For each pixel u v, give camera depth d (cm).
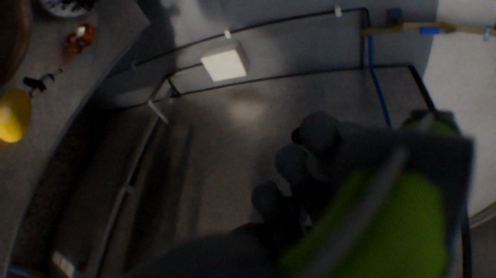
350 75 56.5
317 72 63.9
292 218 8.4
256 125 58.7
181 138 67.4
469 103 53.1
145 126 80.3
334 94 54.7
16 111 17.9
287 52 60.1
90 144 99.3
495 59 34.5
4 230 17.1
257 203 9.2
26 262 57.4
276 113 58.5
